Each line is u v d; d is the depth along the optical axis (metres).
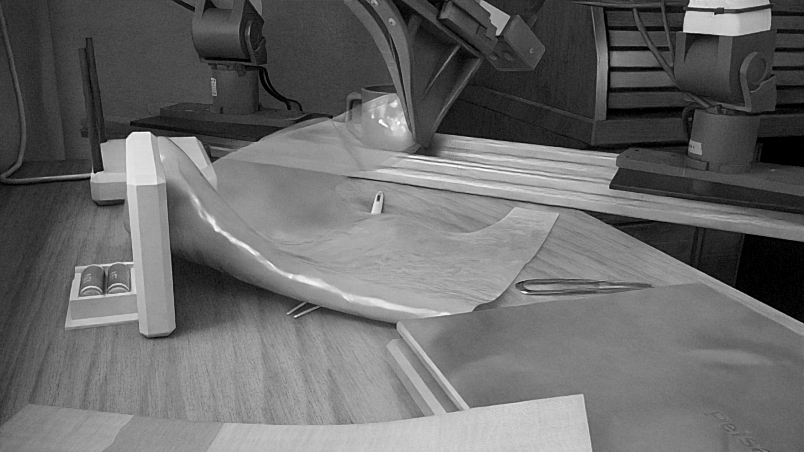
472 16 0.504
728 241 1.365
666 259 0.611
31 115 1.136
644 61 1.178
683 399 0.348
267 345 0.440
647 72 1.182
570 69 1.202
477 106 1.540
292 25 1.700
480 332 0.409
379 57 1.798
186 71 1.650
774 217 0.669
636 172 0.755
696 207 0.695
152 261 0.425
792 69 1.301
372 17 0.506
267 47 1.696
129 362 0.415
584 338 0.406
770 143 2.017
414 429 0.327
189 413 0.368
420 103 0.528
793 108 1.361
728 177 0.718
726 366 0.381
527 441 0.299
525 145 0.903
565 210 0.739
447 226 0.676
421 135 0.536
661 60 0.751
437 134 0.948
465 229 0.669
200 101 1.681
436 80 0.524
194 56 1.646
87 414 0.357
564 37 1.211
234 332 0.455
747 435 0.321
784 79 1.286
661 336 0.412
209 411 0.370
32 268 0.544
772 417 0.336
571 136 1.207
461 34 0.513
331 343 0.446
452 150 0.929
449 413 0.330
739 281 2.161
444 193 0.786
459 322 0.420
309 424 0.363
